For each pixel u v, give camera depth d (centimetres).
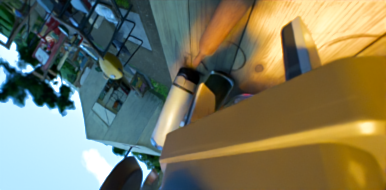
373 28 14.4
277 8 18.3
